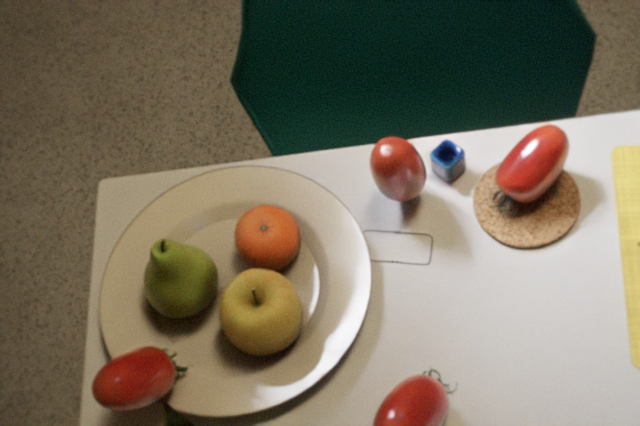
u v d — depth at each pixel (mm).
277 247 910
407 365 882
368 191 976
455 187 962
